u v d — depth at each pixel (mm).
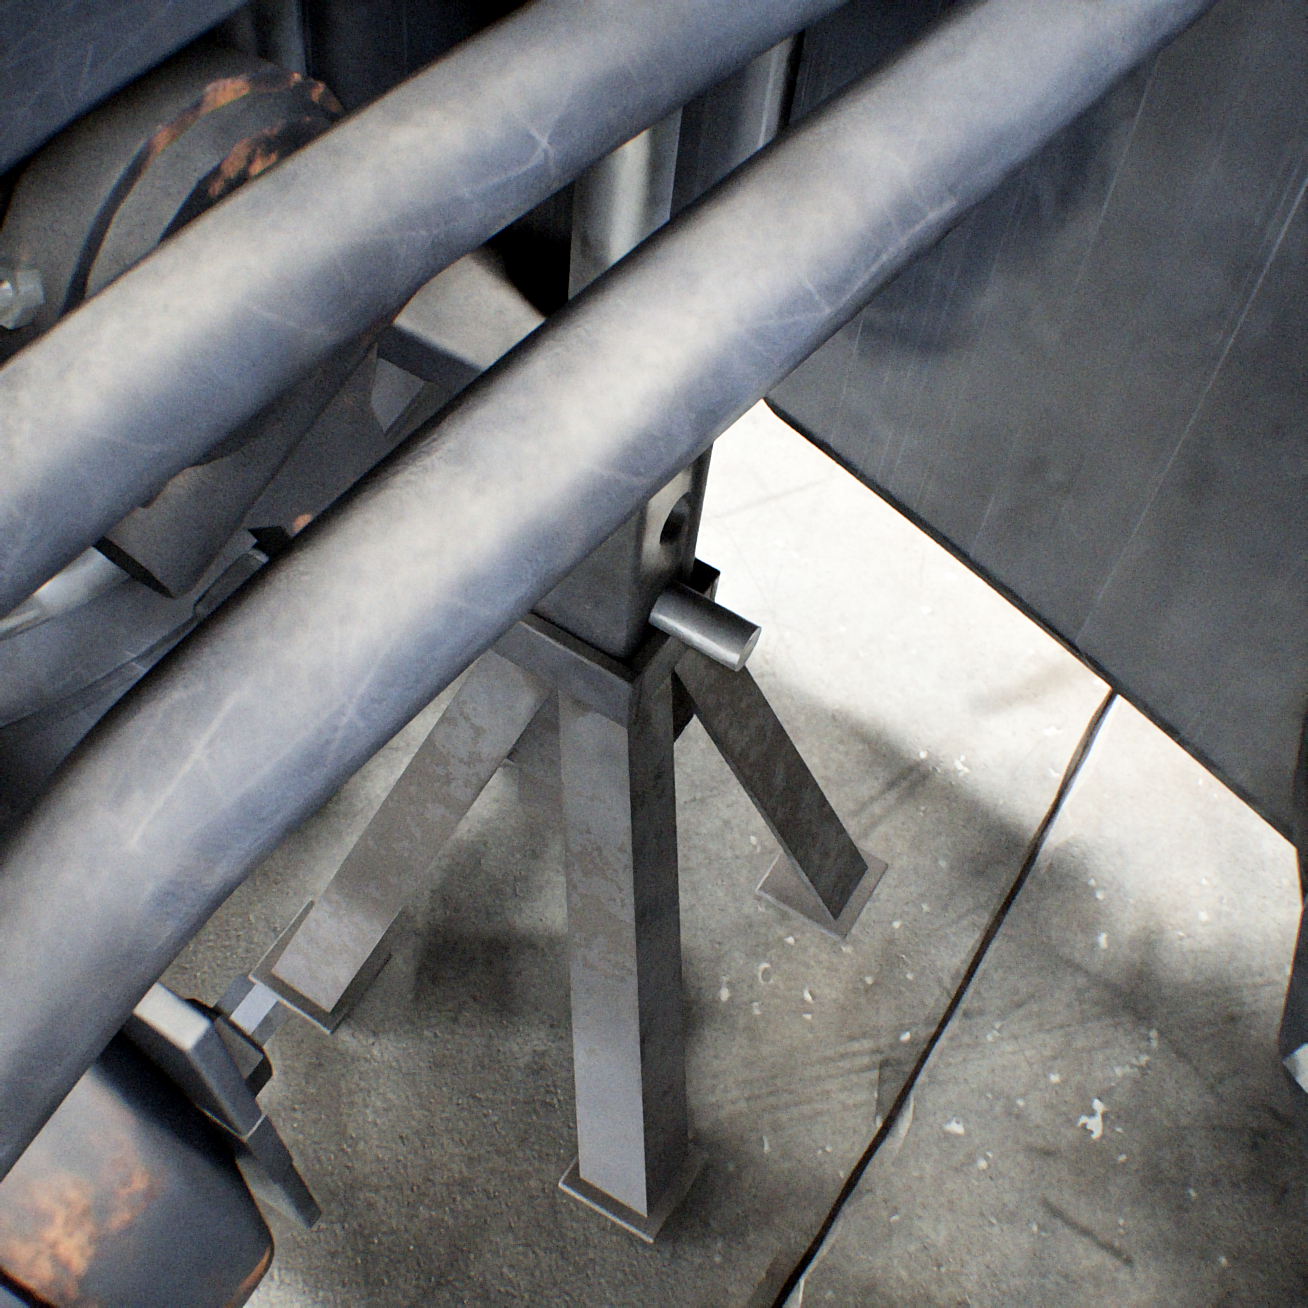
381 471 126
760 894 854
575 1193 746
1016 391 305
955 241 285
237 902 826
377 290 131
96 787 114
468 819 869
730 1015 815
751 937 843
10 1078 119
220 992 794
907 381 321
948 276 293
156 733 115
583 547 130
